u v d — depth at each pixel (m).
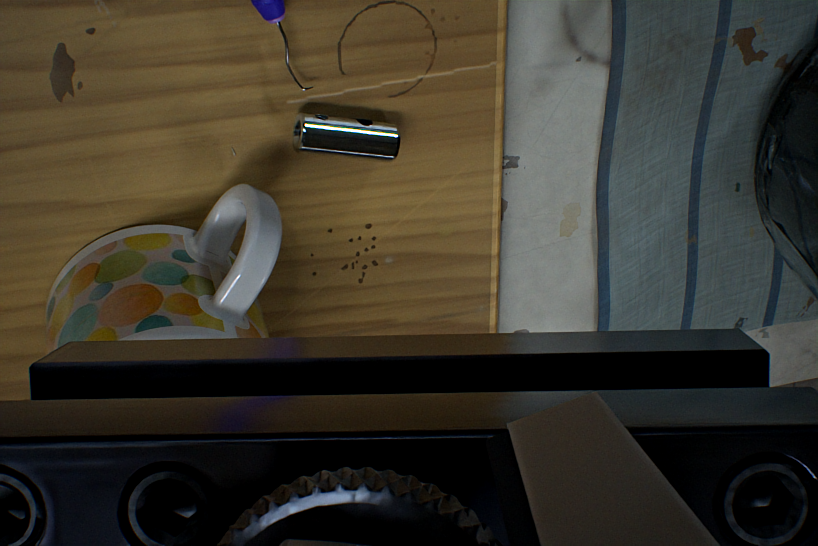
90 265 0.444
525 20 0.486
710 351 0.119
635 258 0.565
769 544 0.092
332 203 0.481
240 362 0.121
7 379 0.479
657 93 0.521
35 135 0.430
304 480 0.076
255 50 0.438
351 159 0.473
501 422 0.094
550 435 0.082
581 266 0.561
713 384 0.120
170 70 0.433
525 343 0.125
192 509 0.099
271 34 0.437
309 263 0.492
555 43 0.495
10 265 0.454
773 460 0.092
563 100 0.511
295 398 0.104
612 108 0.518
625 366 0.120
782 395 0.100
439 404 0.100
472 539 0.073
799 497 0.092
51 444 0.093
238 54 0.437
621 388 0.120
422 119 0.473
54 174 0.440
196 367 0.121
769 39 0.523
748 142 0.550
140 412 0.101
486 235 0.511
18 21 0.408
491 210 0.505
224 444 0.093
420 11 0.449
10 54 0.413
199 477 0.094
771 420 0.093
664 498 0.071
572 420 0.083
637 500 0.072
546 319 0.571
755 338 0.619
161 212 0.461
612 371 0.120
